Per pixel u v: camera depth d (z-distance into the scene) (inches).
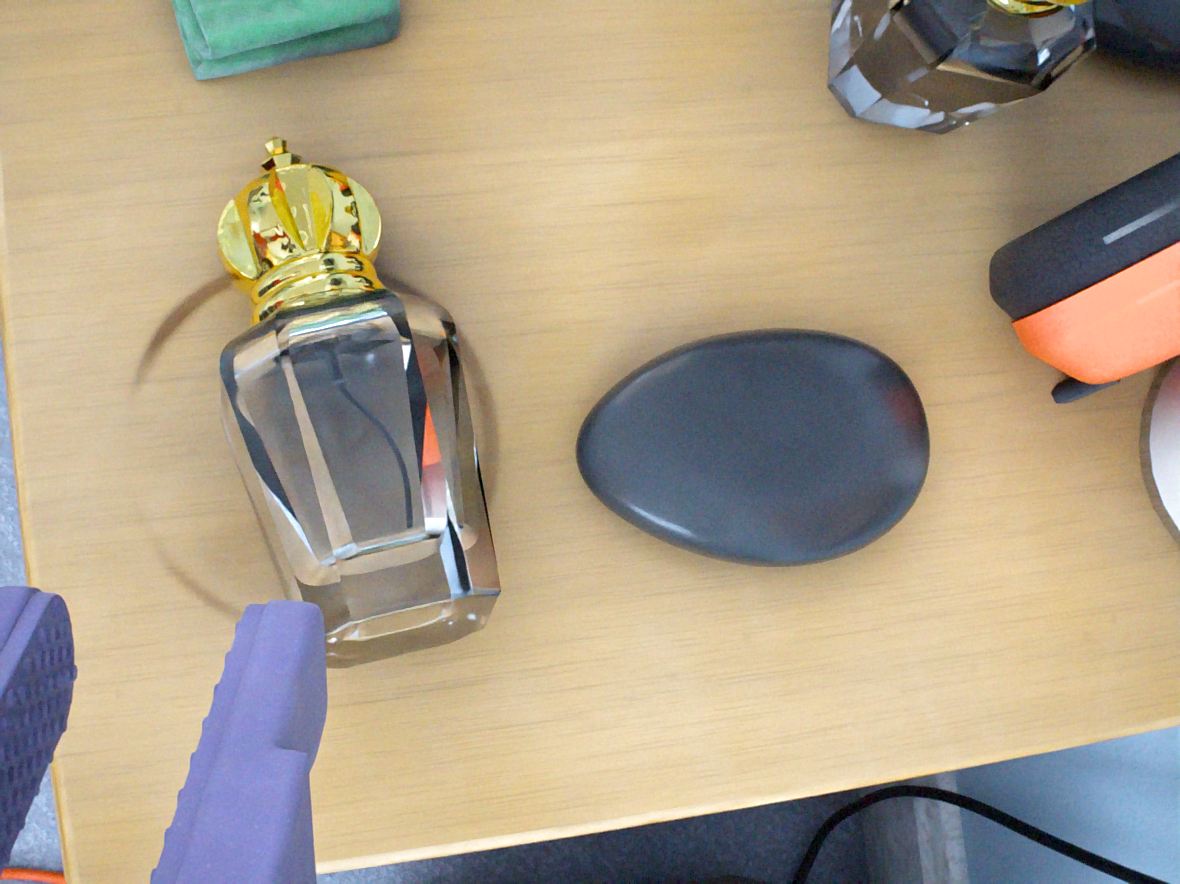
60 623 11.65
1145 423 19.78
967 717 19.01
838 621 18.83
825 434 18.10
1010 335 19.66
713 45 19.31
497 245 18.52
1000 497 19.40
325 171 16.89
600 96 18.96
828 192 19.39
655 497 17.72
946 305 19.53
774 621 18.68
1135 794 30.96
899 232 19.51
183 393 17.65
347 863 17.46
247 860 9.34
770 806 41.24
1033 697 19.21
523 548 18.20
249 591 17.56
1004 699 19.13
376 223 17.35
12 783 10.71
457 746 17.82
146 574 17.37
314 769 17.49
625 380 17.97
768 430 17.98
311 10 17.64
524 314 18.50
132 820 17.05
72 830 16.91
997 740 19.06
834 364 18.24
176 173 17.89
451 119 18.58
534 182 18.69
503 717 17.95
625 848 40.40
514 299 18.49
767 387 18.04
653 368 17.96
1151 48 19.79
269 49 17.88
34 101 17.66
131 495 17.42
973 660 19.11
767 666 18.60
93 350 17.51
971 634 19.14
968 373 19.49
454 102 18.61
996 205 19.81
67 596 17.17
